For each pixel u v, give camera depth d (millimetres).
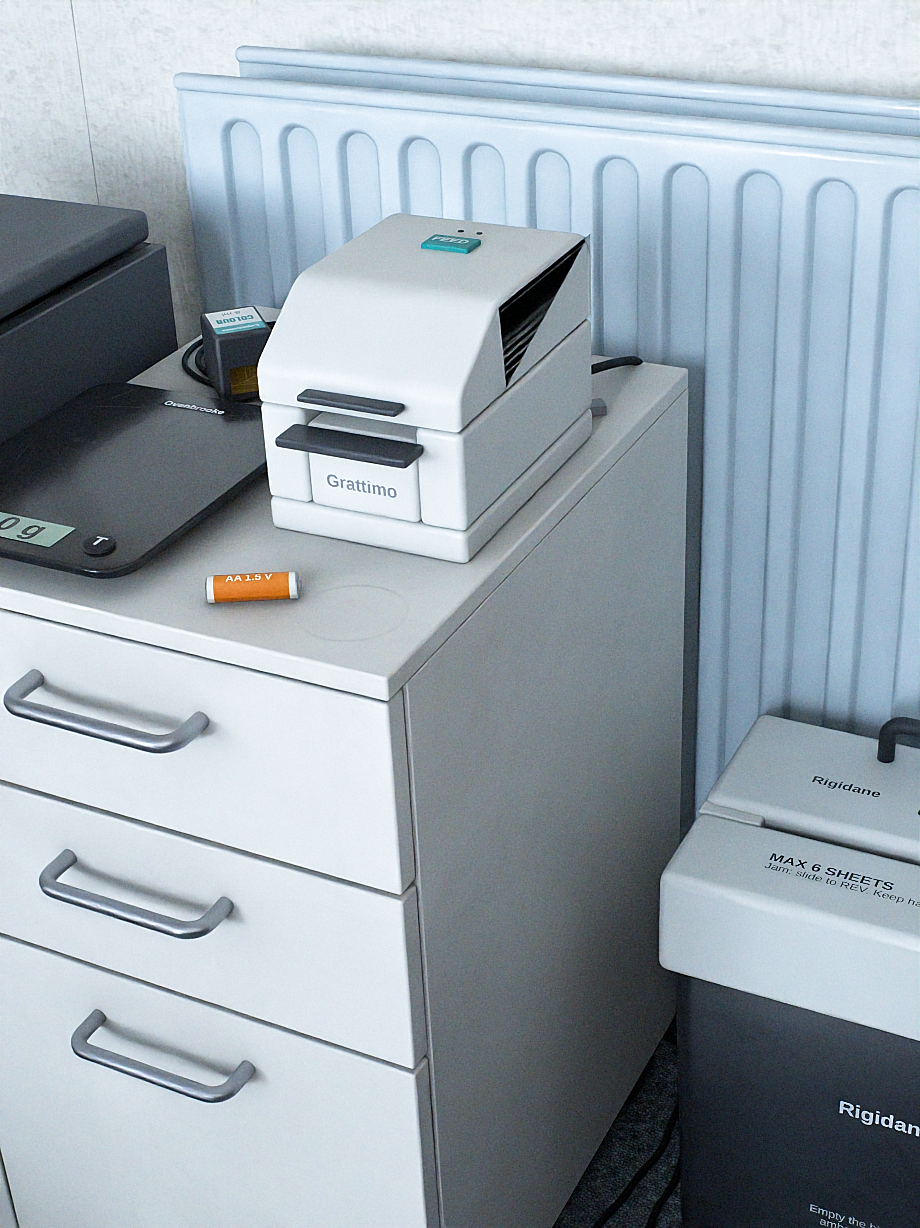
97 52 1612
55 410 1186
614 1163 1475
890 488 1285
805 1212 1310
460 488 998
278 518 1064
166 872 1076
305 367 1010
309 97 1342
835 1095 1241
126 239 1284
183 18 1556
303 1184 1158
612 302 1316
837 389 1268
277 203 1397
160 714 1015
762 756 1309
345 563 1030
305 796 993
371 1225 1146
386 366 993
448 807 1024
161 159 1634
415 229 1099
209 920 1045
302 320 1025
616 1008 1376
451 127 1301
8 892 1155
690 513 1368
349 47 1498
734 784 1282
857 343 1239
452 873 1047
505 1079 1191
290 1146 1145
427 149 1325
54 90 1652
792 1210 1315
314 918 1036
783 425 1292
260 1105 1139
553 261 1050
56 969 1170
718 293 1268
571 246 1069
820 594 1349
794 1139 1279
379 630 966
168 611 993
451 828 1034
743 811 1265
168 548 1055
